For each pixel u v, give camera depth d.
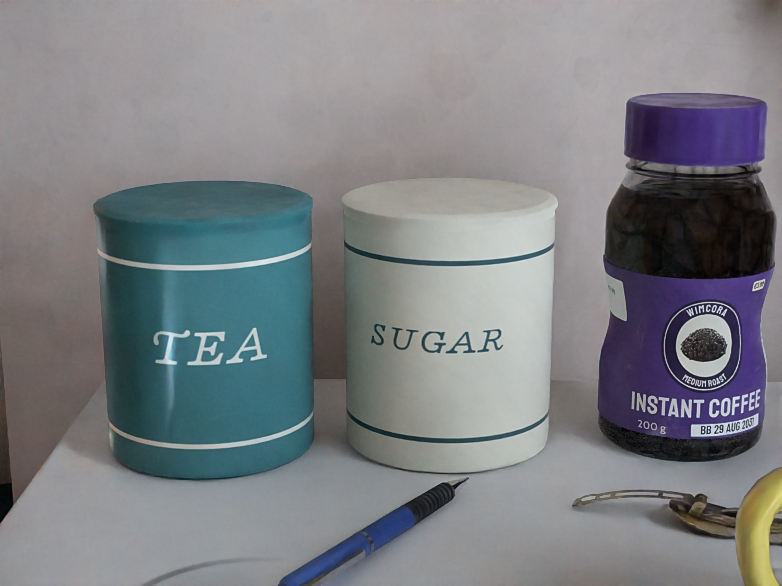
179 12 0.774
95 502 0.609
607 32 0.771
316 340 0.821
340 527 0.583
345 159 0.793
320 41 0.776
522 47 0.774
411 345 0.625
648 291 0.637
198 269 0.605
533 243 0.626
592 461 0.654
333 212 0.801
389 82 0.781
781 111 0.779
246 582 0.534
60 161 0.798
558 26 0.771
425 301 0.618
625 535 0.574
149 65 0.782
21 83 0.787
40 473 0.642
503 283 0.619
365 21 0.773
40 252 0.812
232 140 0.792
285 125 0.789
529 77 0.778
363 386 0.648
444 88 0.781
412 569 0.544
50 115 0.791
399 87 0.782
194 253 0.603
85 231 0.808
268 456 0.639
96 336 0.824
